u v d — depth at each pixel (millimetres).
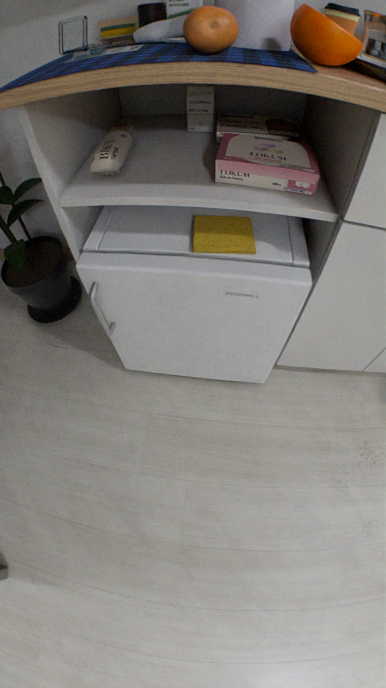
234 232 563
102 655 509
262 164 444
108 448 864
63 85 283
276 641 530
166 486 803
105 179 513
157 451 859
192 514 758
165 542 716
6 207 1039
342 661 454
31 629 533
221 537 720
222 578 654
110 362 1017
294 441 857
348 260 502
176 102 659
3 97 288
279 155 463
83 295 1173
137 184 496
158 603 615
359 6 355
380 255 475
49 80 275
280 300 562
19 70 570
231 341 720
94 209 652
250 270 530
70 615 578
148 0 428
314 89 262
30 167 878
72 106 455
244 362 809
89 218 634
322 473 798
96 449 862
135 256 556
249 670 479
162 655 519
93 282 587
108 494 789
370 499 738
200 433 885
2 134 755
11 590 600
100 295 623
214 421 903
